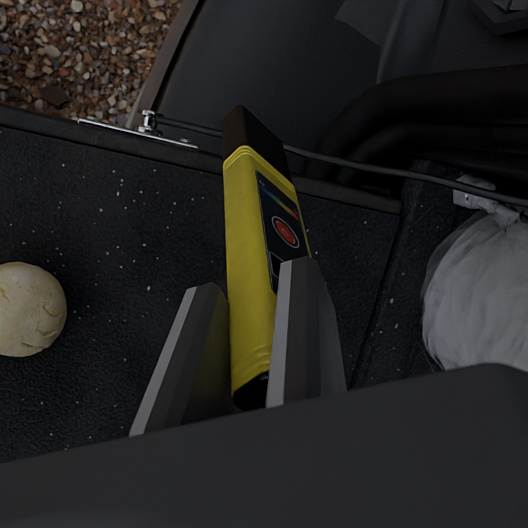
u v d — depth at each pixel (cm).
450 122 28.6
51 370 32.7
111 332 32.8
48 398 33.2
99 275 31.6
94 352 32.9
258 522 5.7
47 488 7.3
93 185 30.0
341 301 35.9
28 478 7.6
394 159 63.5
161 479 6.7
